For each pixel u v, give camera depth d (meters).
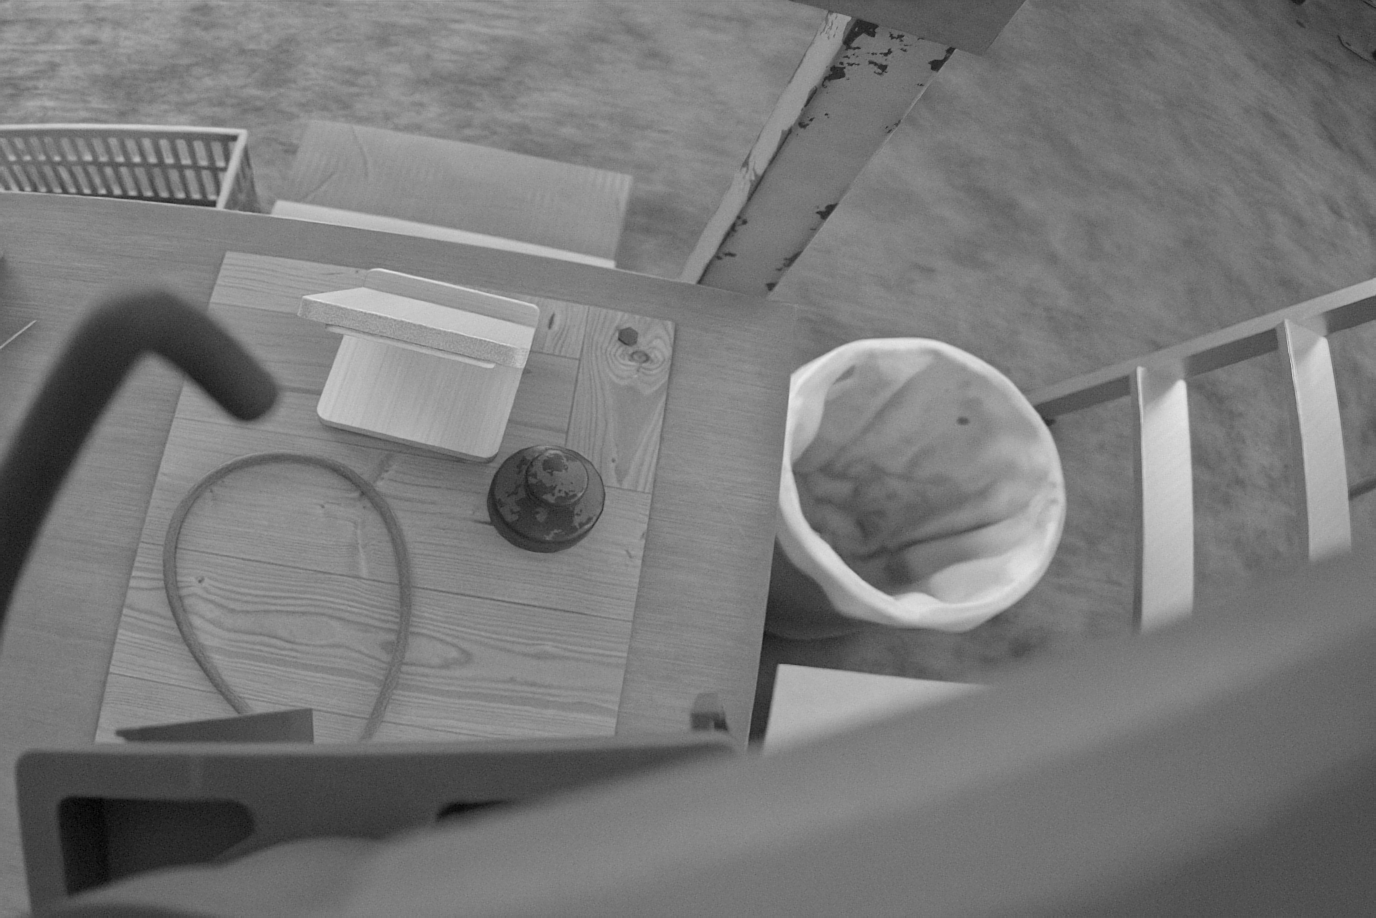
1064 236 1.508
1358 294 0.827
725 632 0.475
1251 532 1.426
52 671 0.440
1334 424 0.908
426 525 0.471
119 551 0.455
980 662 1.326
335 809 0.135
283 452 0.467
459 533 0.471
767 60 1.522
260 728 0.217
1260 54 1.767
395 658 0.451
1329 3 1.939
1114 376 1.216
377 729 0.448
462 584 0.466
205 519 0.461
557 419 0.488
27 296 0.478
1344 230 1.648
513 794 0.131
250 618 0.453
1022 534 1.025
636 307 0.507
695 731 0.145
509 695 0.457
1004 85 1.577
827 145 0.425
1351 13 1.952
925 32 0.314
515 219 1.114
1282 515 1.442
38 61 1.402
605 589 0.472
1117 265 1.509
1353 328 1.576
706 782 0.050
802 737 0.054
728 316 0.511
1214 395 1.475
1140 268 1.515
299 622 0.455
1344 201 1.676
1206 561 1.402
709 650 0.472
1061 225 1.512
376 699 0.451
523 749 0.132
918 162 1.505
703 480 0.490
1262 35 1.797
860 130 0.409
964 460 1.104
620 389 0.495
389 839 0.134
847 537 1.307
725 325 0.510
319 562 0.462
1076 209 1.526
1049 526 0.986
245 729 0.210
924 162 1.507
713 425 0.497
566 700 0.459
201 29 1.438
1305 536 0.877
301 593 0.458
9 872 0.417
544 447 0.460
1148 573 1.099
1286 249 1.592
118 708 0.438
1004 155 1.533
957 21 0.304
